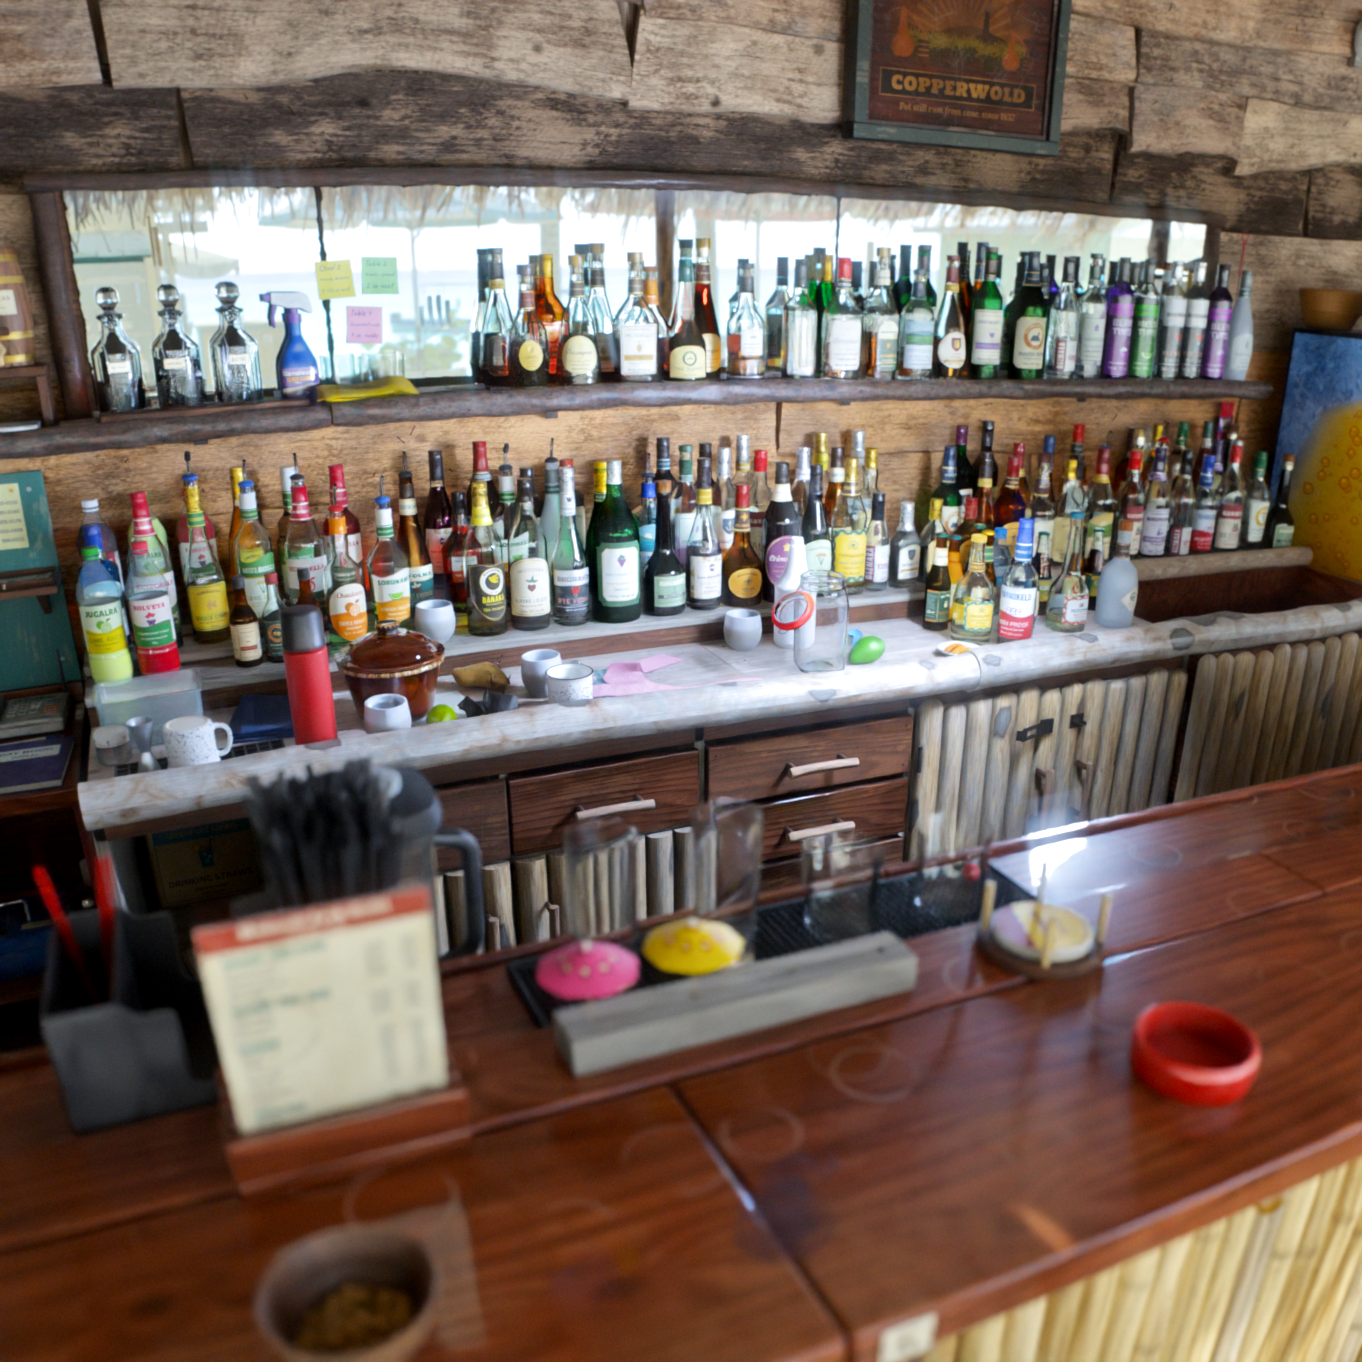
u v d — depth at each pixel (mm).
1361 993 1080
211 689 2332
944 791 2702
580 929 2437
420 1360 707
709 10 2512
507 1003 1126
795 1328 737
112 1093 886
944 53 2703
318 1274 736
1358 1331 1402
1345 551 3417
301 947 758
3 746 2236
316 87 2285
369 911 766
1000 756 2725
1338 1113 924
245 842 2617
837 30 2645
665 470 2931
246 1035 775
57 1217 799
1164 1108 932
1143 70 3009
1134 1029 974
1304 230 3501
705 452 2860
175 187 2204
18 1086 989
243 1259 774
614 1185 851
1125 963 1126
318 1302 729
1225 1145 891
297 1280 724
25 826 2570
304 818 915
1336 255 3556
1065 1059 990
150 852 2531
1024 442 3334
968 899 1302
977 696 2650
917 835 2719
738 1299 758
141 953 1015
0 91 2065
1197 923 1195
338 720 2297
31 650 2431
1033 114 2862
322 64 2251
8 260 2064
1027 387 2973
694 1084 957
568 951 952
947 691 2543
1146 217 3159
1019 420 3302
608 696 2420
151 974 1027
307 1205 823
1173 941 1165
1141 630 2755
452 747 2110
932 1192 848
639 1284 768
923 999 1069
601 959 941
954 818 2746
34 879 2626
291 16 2200
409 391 2387
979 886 1328
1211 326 3209
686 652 2694
